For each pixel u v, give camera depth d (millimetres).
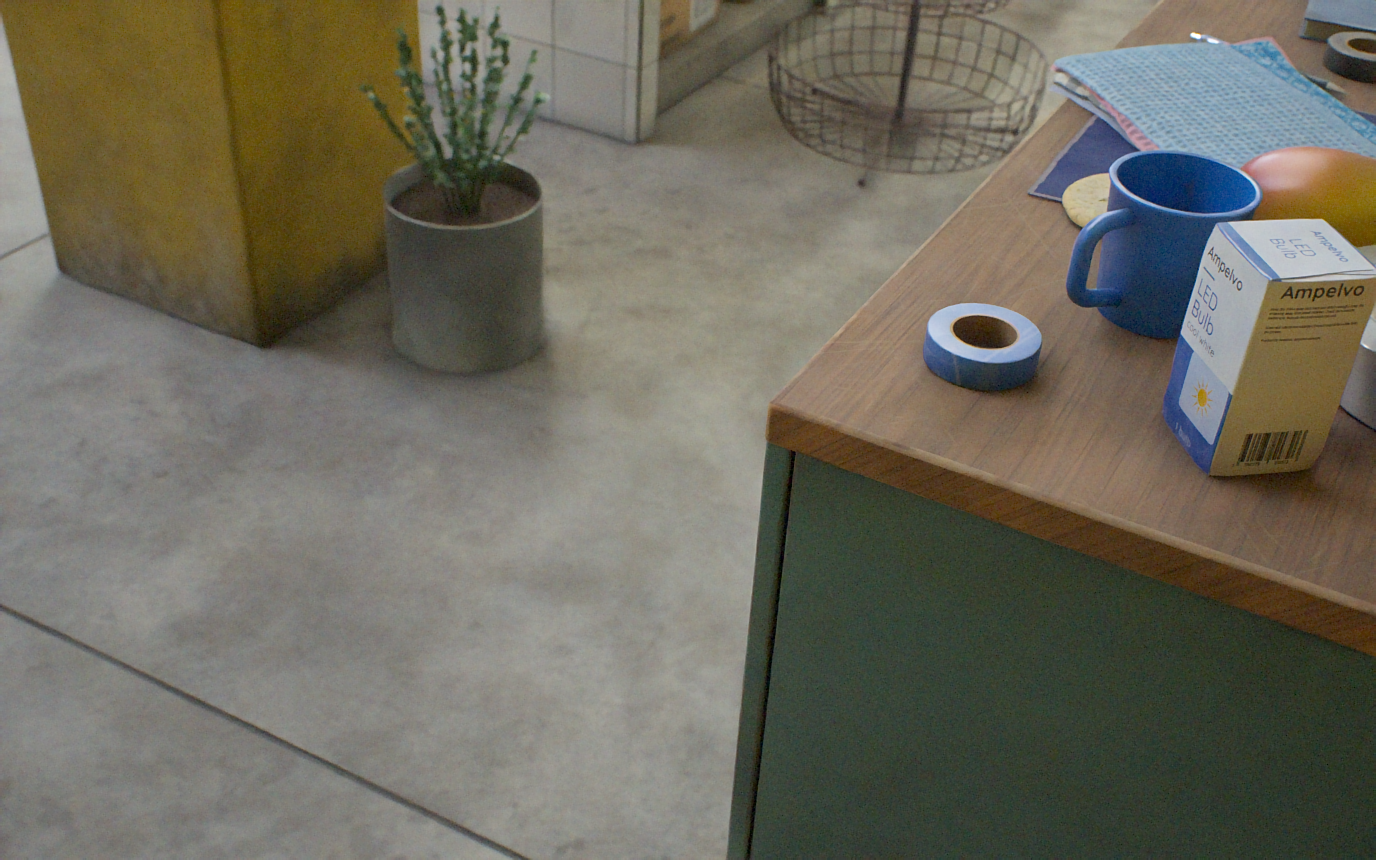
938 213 2727
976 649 858
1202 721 809
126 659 1739
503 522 1970
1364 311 743
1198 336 787
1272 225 768
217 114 2044
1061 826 896
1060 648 829
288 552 1900
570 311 2391
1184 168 911
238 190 2102
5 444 2041
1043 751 873
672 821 1597
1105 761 855
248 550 1899
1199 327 785
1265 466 793
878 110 3068
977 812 923
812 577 889
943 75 3230
